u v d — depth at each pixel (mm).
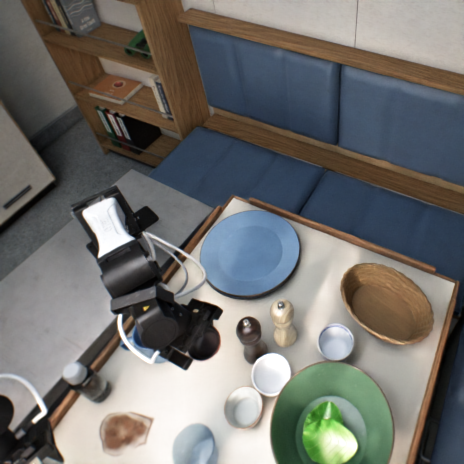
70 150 2498
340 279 1127
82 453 860
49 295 1110
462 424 1141
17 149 1977
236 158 1823
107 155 2471
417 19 1344
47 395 955
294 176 1752
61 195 2265
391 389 944
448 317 1030
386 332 1026
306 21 1527
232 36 1643
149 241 887
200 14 1675
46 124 2478
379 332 1026
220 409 915
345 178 1745
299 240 1210
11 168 1979
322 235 1222
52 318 1068
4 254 2017
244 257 1140
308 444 841
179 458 855
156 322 654
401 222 1597
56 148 2509
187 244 1171
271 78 1680
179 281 1121
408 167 1697
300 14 1517
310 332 1030
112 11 1920
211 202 1658
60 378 973
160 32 1648
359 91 1534
